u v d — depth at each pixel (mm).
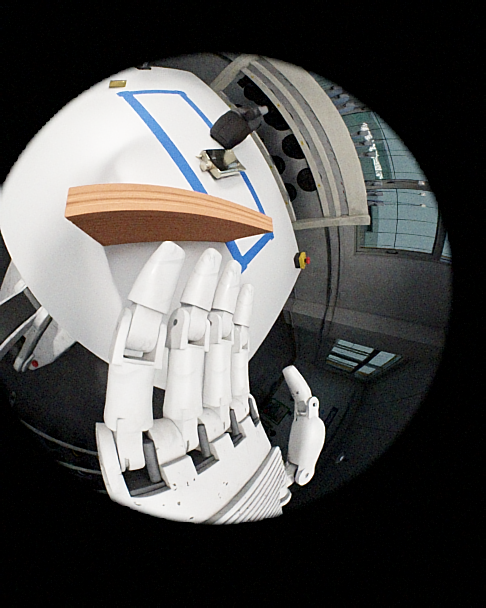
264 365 2272
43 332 231
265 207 395
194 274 51
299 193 896
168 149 172
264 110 118
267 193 398
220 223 147
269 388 2999
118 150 115
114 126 80
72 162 68
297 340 3023
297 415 50
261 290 427
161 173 183
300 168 698
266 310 469
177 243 234
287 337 2837
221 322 58
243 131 180
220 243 297
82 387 507
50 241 90
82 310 141
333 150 237
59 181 67
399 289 505
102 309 164
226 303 62
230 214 136
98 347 159
